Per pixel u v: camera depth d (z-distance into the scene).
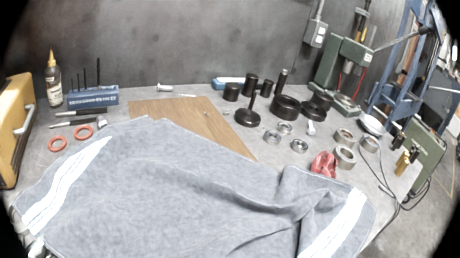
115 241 0.246
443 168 2.667
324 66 0.919
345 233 0.354
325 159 0.510
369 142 0.644
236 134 0.560
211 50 0.714
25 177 0.270
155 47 0.616
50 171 0.302
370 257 1.148
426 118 2.651
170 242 0.285
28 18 0.325
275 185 0.435
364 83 1.354
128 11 0.504
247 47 0.768
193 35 0.651
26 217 0.197
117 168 0.374
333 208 0.398
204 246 0.271
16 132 0.265
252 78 0.718
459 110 5.414
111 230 0.250
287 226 0.339
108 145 0.378
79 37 0.468
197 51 0.692
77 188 0.288
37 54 0.409
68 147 0.379
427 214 1.566
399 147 0.724
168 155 0.439
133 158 0.402
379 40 1.152
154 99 0.613
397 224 1.441
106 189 0.325
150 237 0.281
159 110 0.572
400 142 0.712
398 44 0.780
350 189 0.451
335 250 0.318
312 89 0.973
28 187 0.247
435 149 1.373
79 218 0.233
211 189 0.371
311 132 0.633
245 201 0.352
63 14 0.397
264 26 0.744
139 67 0.628
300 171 0.455
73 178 0.303
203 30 0.655
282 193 0.397
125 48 0.569
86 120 0.455
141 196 0.341
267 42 0.794
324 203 0.374
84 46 0.493
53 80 0.424
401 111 0.892
